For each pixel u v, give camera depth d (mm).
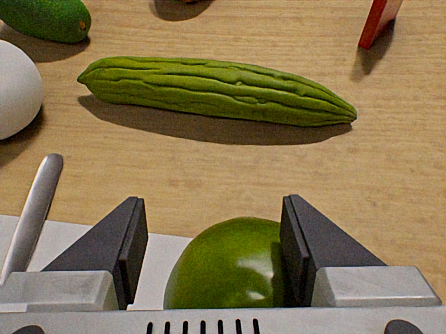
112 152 242
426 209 212
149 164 235
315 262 89
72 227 211
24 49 305
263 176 228
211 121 255
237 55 294
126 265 94
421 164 230
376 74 277
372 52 292
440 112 254
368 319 63
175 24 319
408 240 202
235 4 334
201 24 318
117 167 235
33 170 235
